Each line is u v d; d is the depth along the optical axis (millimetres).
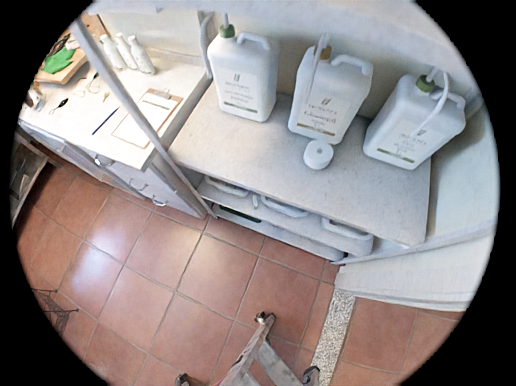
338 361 1148
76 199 1600
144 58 748
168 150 728
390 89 626
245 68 566
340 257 1254
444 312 1203
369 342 1179
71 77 862
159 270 1386
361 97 510
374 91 658
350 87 499
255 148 720
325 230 964
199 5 211
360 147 710
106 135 716
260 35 525
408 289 616
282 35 612
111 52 754
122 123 728
